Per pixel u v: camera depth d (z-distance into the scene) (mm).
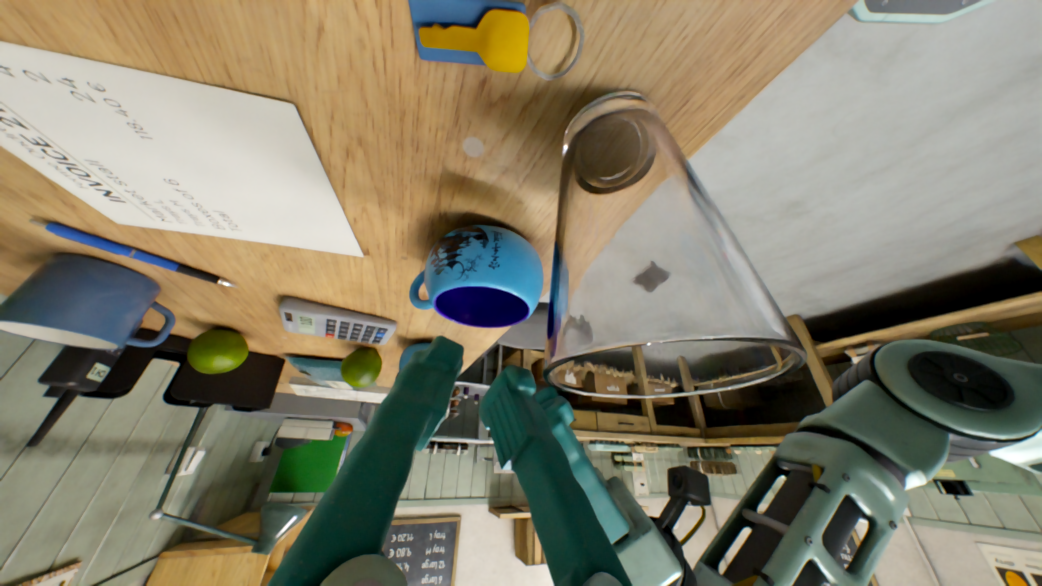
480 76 151
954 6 450
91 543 618
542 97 159
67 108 170
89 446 567
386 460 77
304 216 244
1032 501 1471
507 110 165
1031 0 621
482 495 2066
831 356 2016
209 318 449
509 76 150
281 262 307
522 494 2177
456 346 129
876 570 1866
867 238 1291
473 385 1959
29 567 510
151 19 134
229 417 1047
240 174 208
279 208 237
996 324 1497
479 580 1858
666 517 228
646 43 137
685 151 184
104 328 302
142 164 203
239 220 251
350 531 60
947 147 913
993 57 709
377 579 55
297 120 171
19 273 342
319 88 158
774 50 138
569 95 157
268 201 230
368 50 142
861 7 454
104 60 149
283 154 192
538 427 127
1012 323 1482
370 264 306
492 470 2162
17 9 132
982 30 666
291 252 291
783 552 205
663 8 126
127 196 229
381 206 233
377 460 76
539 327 890
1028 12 637
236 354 468
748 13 127
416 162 196
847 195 1086
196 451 842
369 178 209
